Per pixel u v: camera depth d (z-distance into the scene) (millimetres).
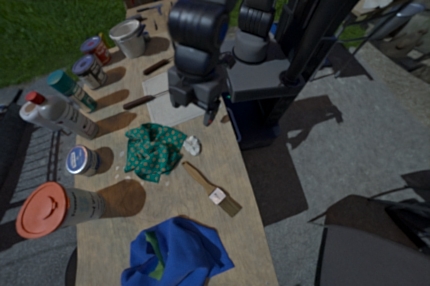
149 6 1003
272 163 1268
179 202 441
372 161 1221
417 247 979
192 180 463
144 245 374
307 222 1078
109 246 394
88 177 472
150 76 611
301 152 1290
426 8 1687
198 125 525
